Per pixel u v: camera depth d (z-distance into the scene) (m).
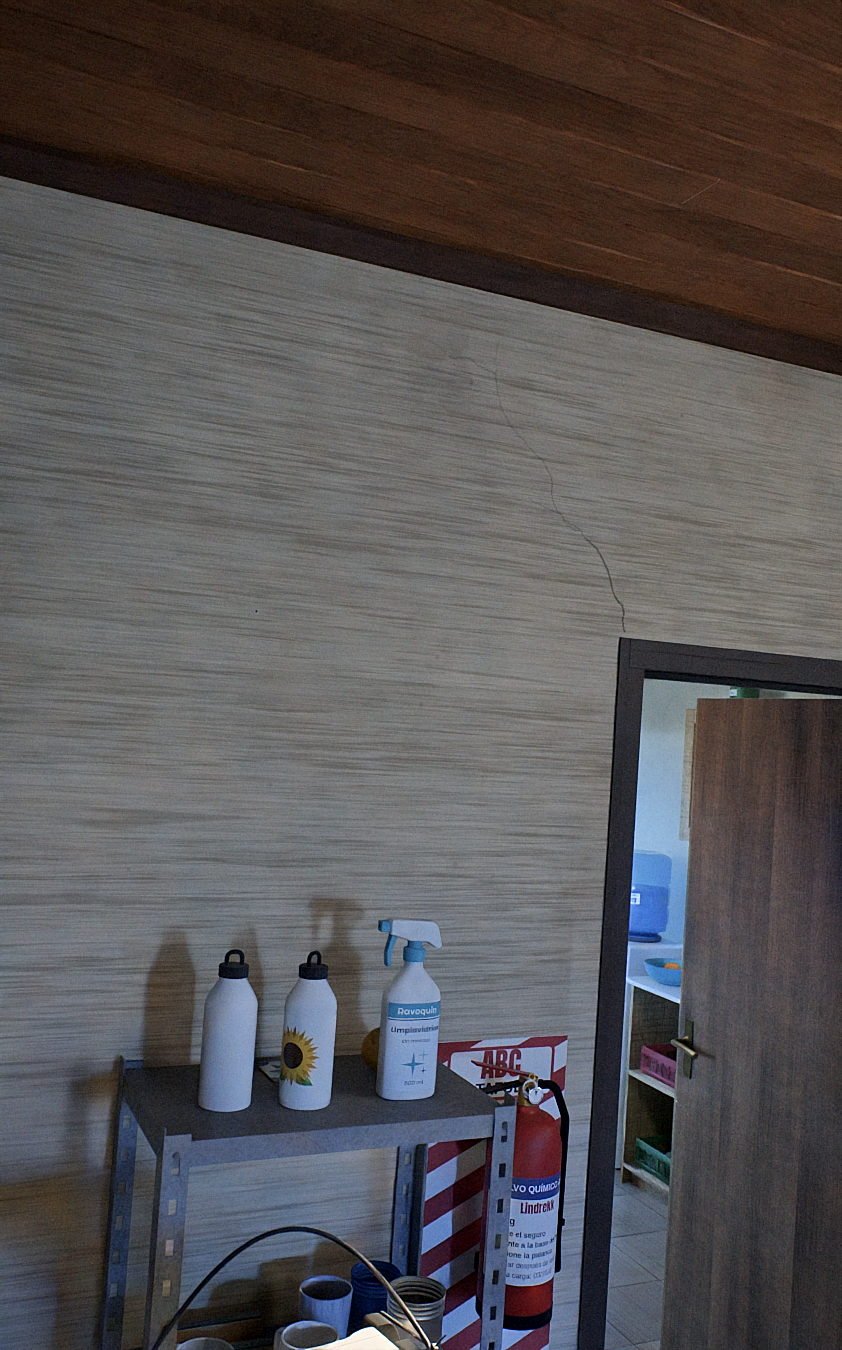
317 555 1.895
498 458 2.035
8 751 1.696
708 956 3.223
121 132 1.652
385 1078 1.686
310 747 1.887
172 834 1.794
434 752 1.978
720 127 1.533
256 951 1.846
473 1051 1.998
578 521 2.101
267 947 1.854
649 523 2.165
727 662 2.229
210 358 1.826
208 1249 1.810
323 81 1.485
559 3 1.294
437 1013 1.715
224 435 1.834
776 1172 2.878
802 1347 2.740
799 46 1.344
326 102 1.538
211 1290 1.811
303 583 1.885
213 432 1.827
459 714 1.998
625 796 2.130
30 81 1.531
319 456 1.899
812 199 1.718
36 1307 1.704
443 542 1.989
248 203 1.830
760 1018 2.985
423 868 1.967
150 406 1.787
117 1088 1.755
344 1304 1.726
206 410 1.823
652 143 1.586
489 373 2.029
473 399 2.016
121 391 1.769
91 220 1.753
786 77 1.409
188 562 1.808
